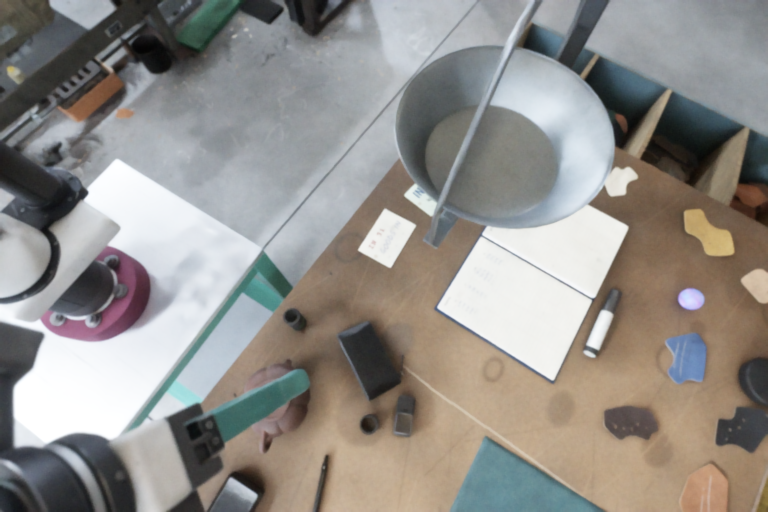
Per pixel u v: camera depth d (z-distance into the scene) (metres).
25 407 0.668
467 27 2.106
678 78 1.999
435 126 0.562
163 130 1.871
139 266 0.729
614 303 0.696
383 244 0.755
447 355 0.687
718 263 0.748
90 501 0.165
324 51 2.043
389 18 2.124
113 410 0.667
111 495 0.171
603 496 0.616
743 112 1.931
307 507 0.609
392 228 0.766
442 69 0.528
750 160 1.112
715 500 0.612
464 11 2.146
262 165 1.810
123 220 0.785
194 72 1.990
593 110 0.503
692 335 0.700
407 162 0.471
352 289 0.726
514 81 0.550
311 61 2.020
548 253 0.737
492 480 0.622
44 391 0.676
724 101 1.953
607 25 2.119
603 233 0.752
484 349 0.691
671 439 0.644
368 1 2.166
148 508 0.177
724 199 0.913
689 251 0.756
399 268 0.740
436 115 0.556
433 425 0.649
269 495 0.614
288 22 2.109
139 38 1.914
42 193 0.557
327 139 1.861
